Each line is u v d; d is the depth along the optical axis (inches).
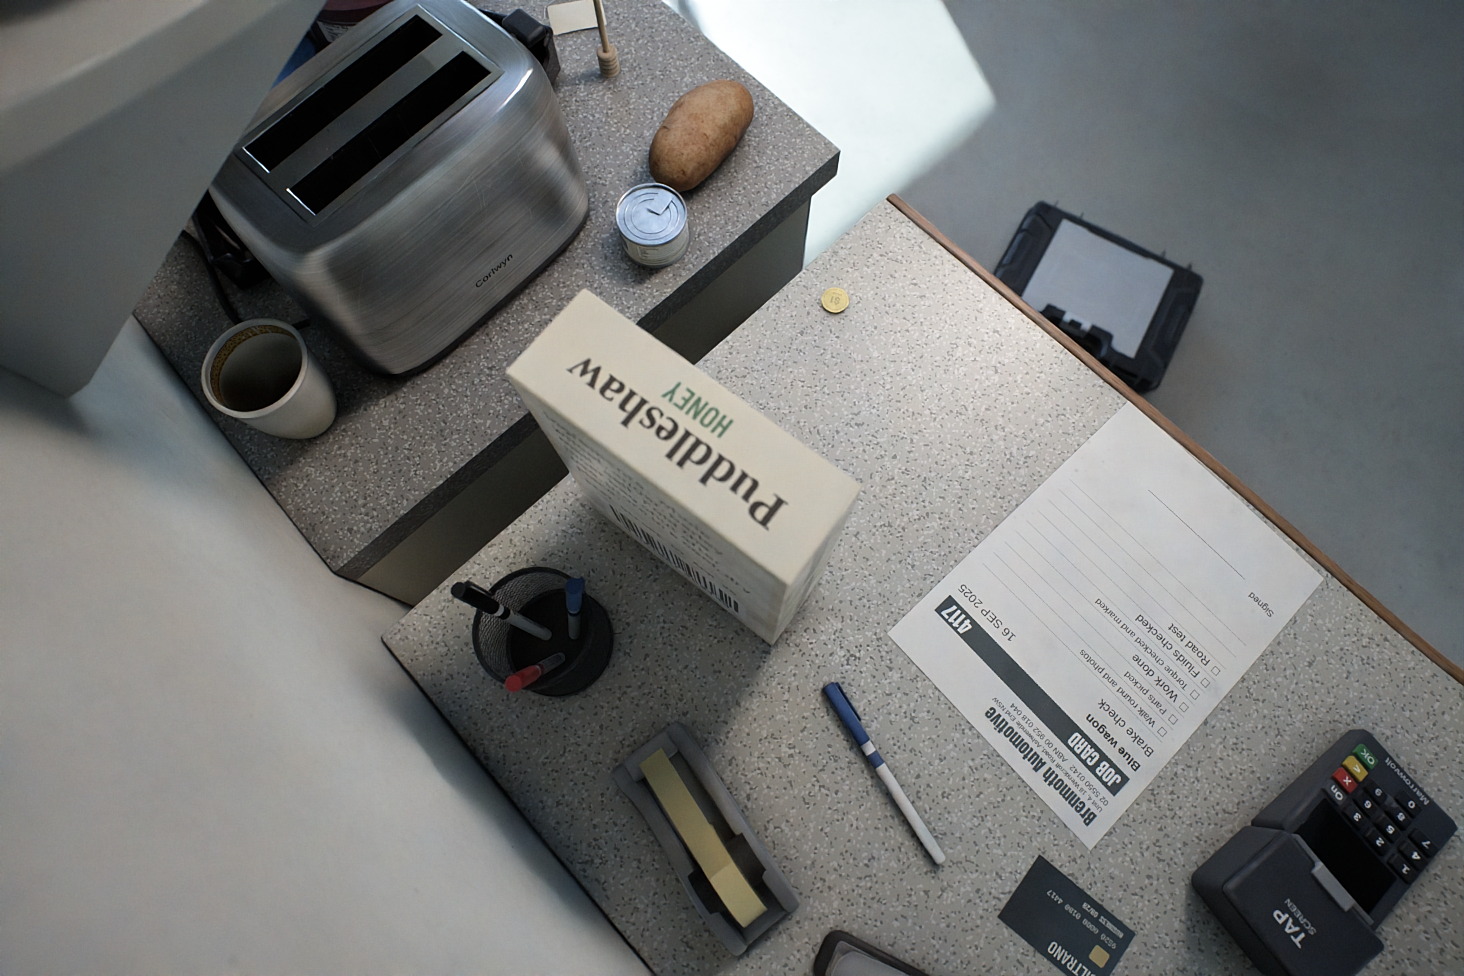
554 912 20.83
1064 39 80.73
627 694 25.98
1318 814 23.45
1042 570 27.30
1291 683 26.20
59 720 10.51
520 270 30.33
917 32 80.84
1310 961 21.63
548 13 35.67
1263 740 25.64
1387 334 70.69
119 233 17.09
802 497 17.03
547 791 25.07
